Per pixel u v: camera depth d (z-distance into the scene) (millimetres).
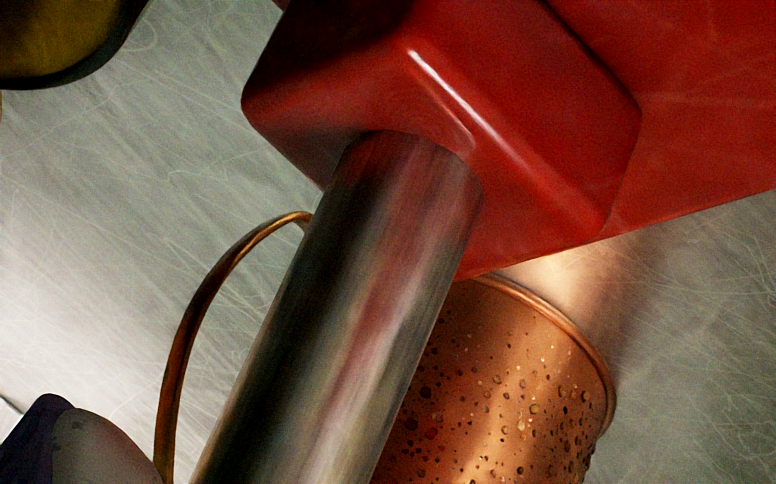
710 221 439
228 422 336
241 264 517
